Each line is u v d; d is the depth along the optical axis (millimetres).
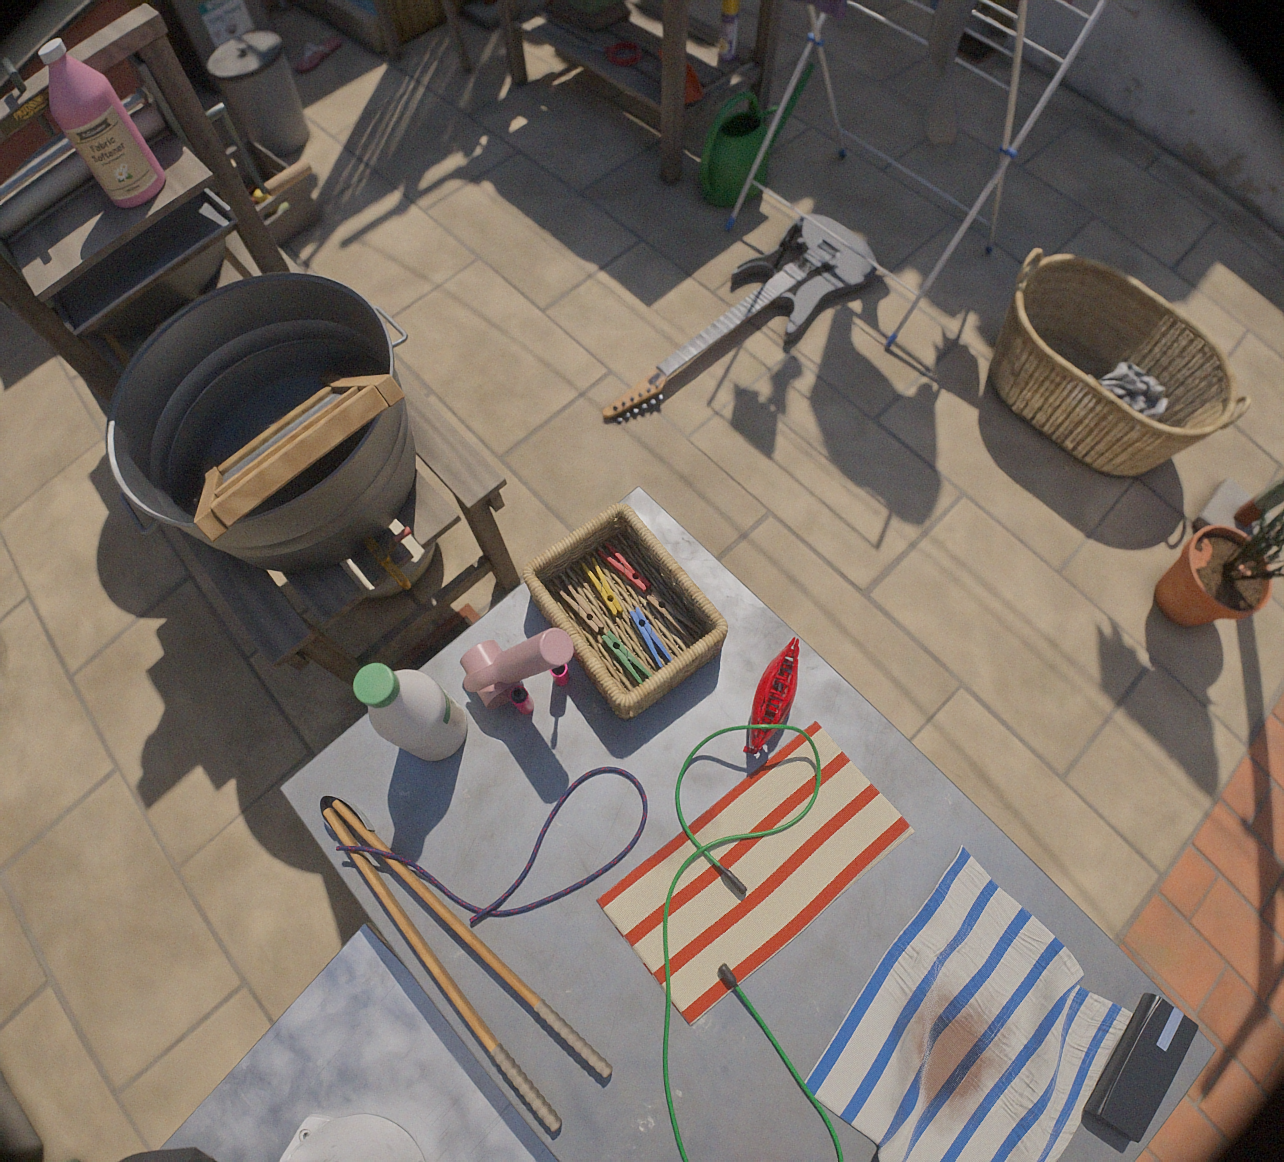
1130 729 1550
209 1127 717
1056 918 689
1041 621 1654
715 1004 678
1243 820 1459
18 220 975
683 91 1957
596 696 796
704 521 1785
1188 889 1413
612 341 2005
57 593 1790
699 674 800
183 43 2427
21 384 2069
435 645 1691
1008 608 1670
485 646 775
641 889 719
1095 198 2173
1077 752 1540
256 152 2230
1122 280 1710
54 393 2045
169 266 1047
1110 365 1919
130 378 1130
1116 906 1413
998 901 698
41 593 1792
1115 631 1635
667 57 1854
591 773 760
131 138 920
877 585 1707
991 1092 633
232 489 836
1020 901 698
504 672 714
